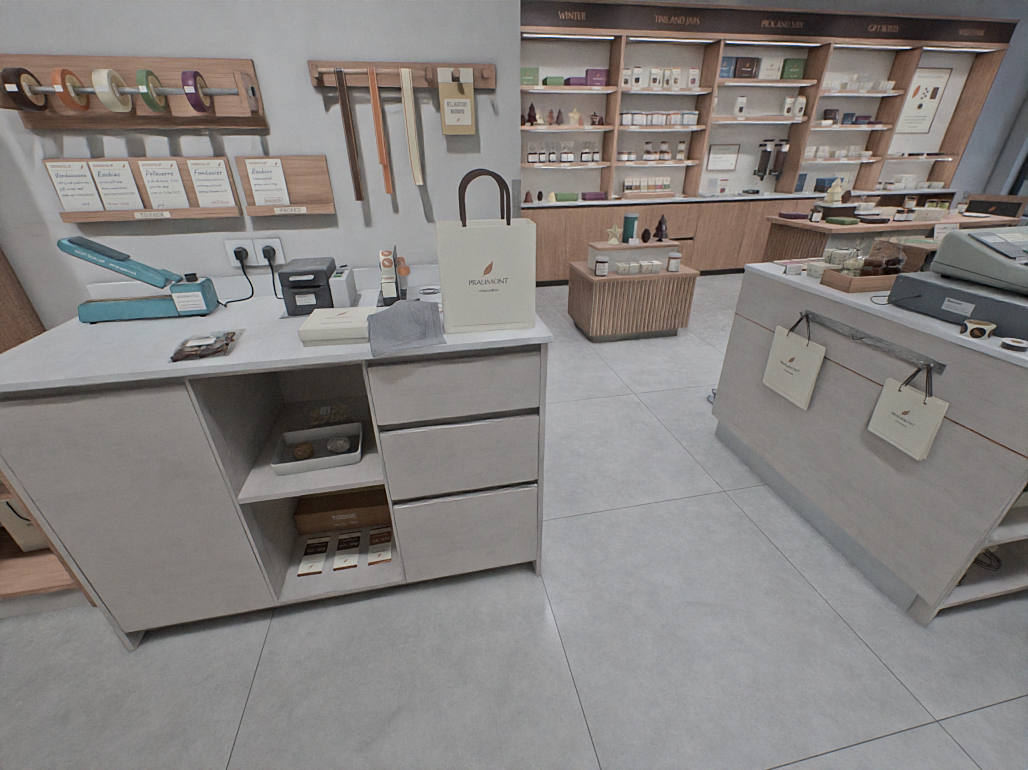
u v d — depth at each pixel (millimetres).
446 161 1390
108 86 1067
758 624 1390
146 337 1133
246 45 1170
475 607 1453
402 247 1482
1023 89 5278
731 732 1134
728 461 2114
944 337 1217
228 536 1219
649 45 4278
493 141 1390
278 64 1201
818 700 1197
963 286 1251
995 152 5593
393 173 1376
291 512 1569
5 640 1372
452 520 1357
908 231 3553
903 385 1320
